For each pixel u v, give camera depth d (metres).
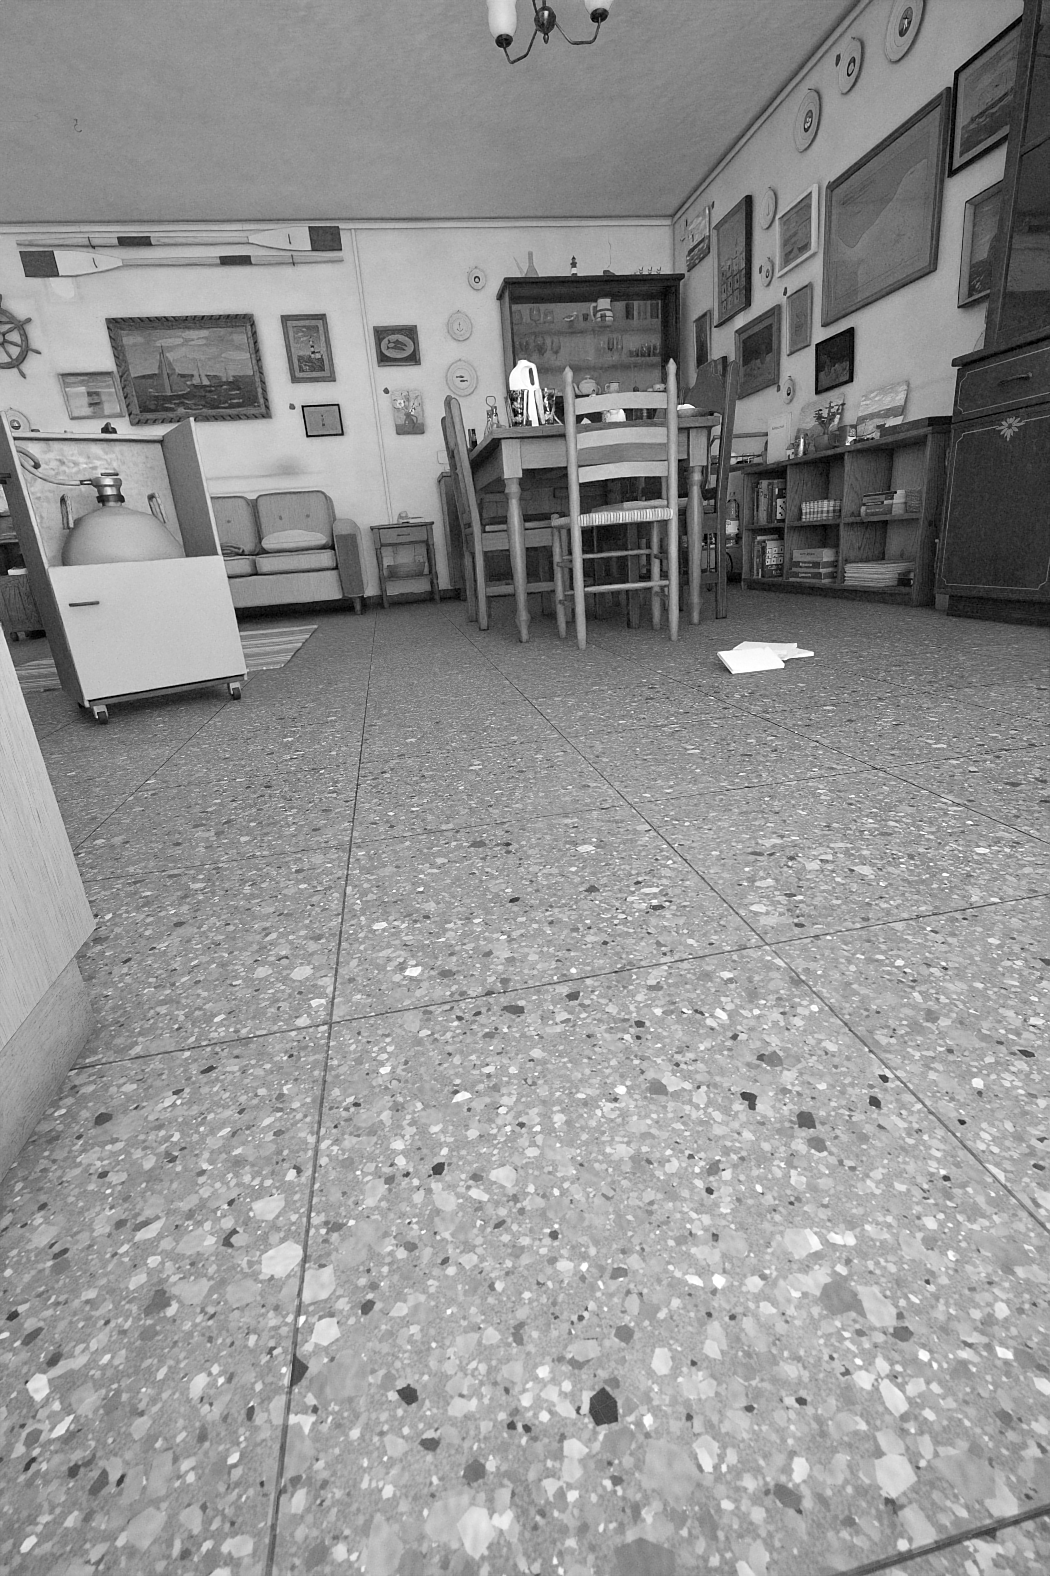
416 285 4.886
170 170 3.945
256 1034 0.598
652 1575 0.270
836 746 1.224
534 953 0.683
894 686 1.610
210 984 0.675
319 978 0.671
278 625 4.395
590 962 0.661
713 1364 0.336
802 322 3.746
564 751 1.322
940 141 2.724
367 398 5.043
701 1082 0.508
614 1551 0.277
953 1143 0.443
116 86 3.231
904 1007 0.568
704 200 4.591
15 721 0.563
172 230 4.533
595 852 0.890
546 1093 0.509
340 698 1.984
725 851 0.864
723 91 3.634
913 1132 0.453
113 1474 0.313
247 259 4.598
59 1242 0.425
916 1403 0.316
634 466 2.319
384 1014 0.611
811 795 1.017
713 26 3.156
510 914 0.758
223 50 3.059
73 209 4.278
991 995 0.573
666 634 2.695
